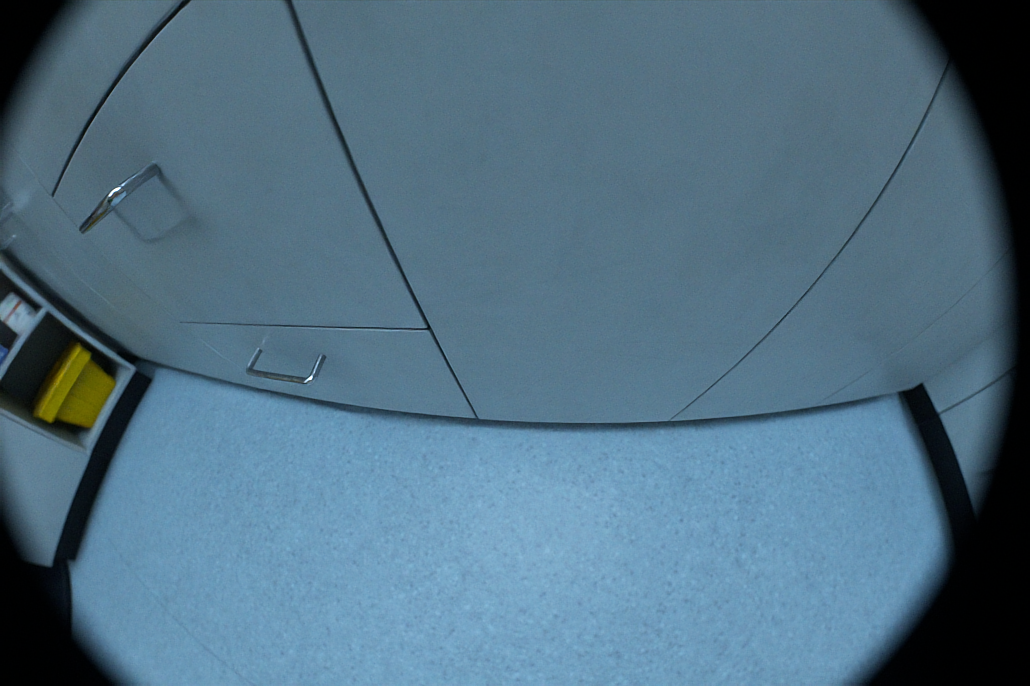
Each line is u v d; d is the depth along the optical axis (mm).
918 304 120
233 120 100
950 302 102
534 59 82
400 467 486
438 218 146
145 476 469
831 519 266
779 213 109
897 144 56
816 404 320
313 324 254
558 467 455
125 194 97
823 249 117
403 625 307
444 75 90
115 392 545
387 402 423
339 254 174
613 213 131
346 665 255
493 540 390
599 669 235
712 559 304
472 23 74
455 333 236
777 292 152
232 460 509
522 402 352
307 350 306
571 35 74
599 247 150
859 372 227
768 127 80
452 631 299
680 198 118
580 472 443
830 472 317
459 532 404
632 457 443
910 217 76
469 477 463
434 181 129
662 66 76
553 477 445
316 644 275
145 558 322
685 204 120
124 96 73
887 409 332
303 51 80
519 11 69
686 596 279
